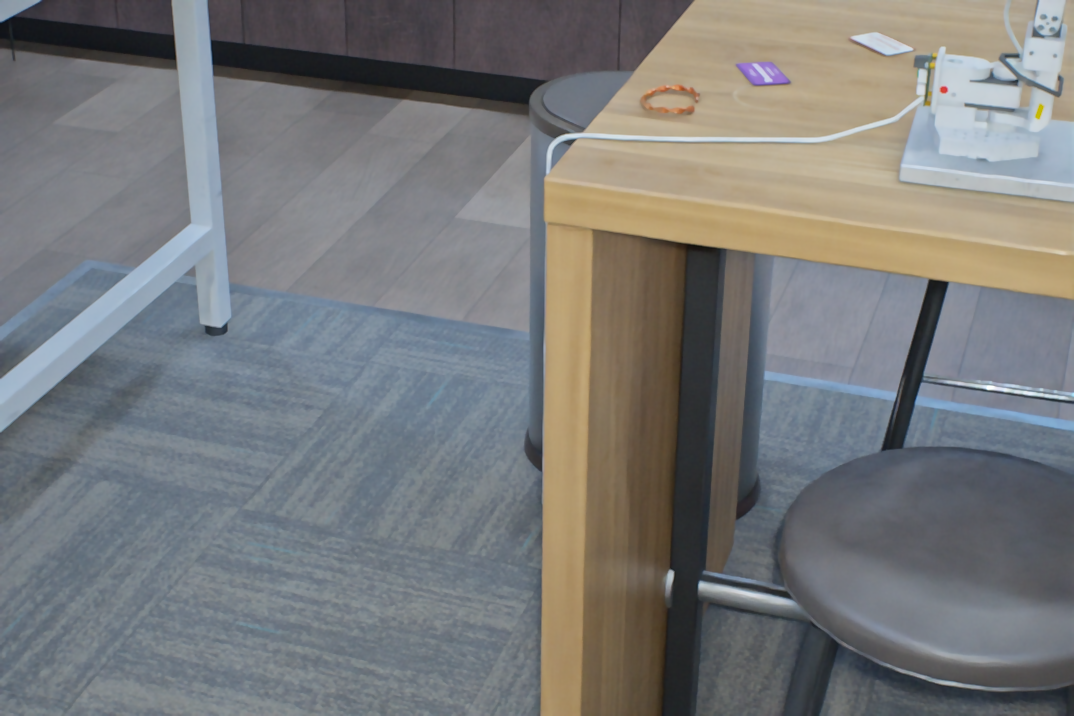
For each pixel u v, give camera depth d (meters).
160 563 2.680
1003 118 1.640
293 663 2.477
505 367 3.215
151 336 3.306
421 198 3.863
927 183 1.617
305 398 3.113
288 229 3.719
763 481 2.894
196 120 3.109
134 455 2.945
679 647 2.302
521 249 3.645
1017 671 1.466
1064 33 1.598
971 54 1.933
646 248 1.852
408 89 4.447
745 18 2.031
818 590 1.546
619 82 2.761
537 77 4.217
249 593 2.617
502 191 3.900
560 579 1.833
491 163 4.036
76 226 3.725
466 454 2.958
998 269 1.527
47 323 3.347
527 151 4.099
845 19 2.032
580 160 1.662
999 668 1.465
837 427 3.043
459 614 2.579
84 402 3.094
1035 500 1.644
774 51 1.933
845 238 1.559
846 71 1.881
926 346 2.349
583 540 1.802
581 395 1.724
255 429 3.021
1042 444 3.000
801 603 1.569
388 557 2.700
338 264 3.577
